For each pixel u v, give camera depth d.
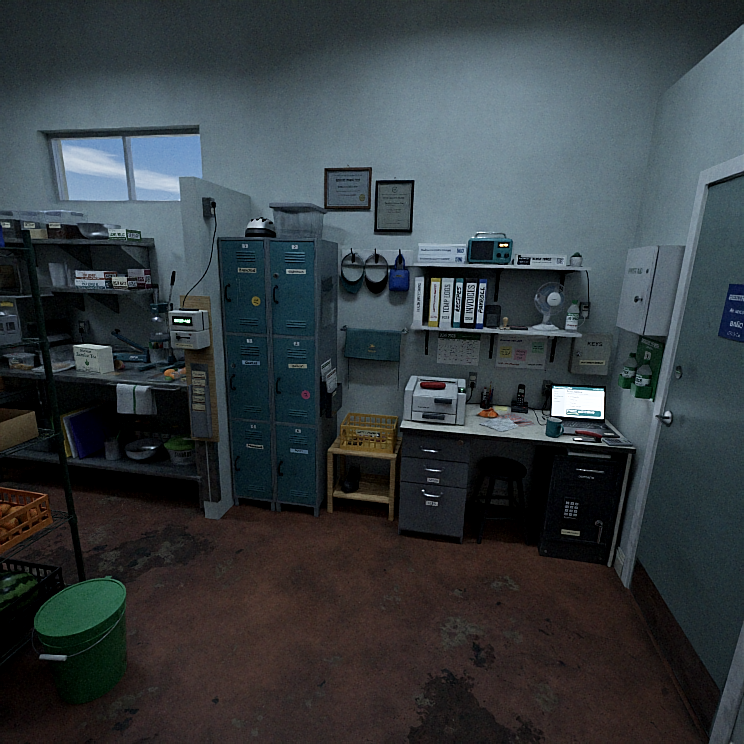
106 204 3.175
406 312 2.945
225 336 2.729
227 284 2.631
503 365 2.899
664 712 1.676
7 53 3.047
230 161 2.930
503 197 2.665
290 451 2.834
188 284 2.497
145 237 3.179
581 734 1.588
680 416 1.928
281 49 2.705
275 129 2.825
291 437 2.808
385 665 1.843
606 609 2.183
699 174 1.916
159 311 2.987
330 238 2.925
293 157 2.846
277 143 2.844
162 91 2.906
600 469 2.364
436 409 2.543
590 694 1.740
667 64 2.357
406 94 2.632
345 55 2.645
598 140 2.500
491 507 3.096
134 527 2.752
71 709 1.628
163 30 2.812
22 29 2.987
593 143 2.509
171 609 2.110
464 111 2.595
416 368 3.024
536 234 2.679
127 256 3.242
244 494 2.985
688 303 1.930
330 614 2.105
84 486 3.234
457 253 2.573
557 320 2.774
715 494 1.640
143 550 2.535
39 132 3.165
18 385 3.534
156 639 1.940
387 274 2.888
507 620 2.098
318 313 2.600
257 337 2.689
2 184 3.299
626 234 2.586
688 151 2.027
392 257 2.859
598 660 1.894
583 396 2.649
